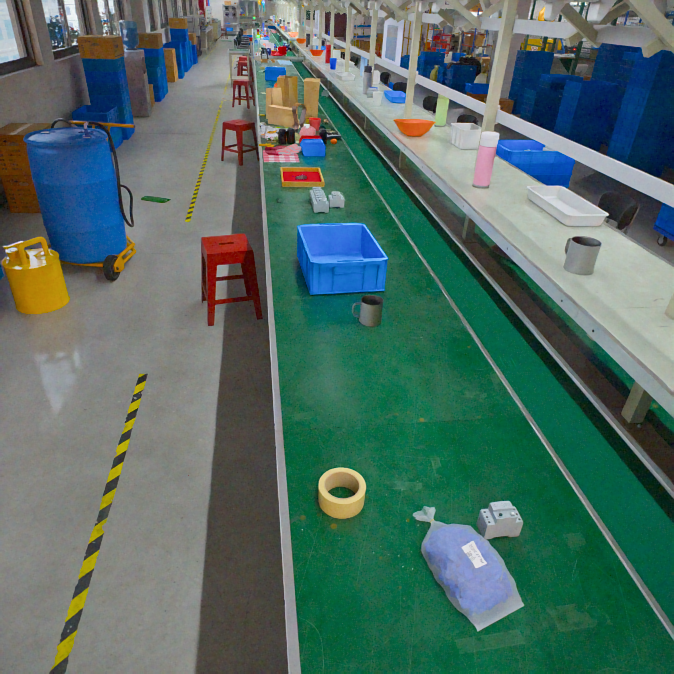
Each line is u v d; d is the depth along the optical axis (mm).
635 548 1115
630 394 1426
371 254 2191
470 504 1197
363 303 1815
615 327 1226
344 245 2333
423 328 1851
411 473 1270
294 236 2535
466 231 2516
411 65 3306
